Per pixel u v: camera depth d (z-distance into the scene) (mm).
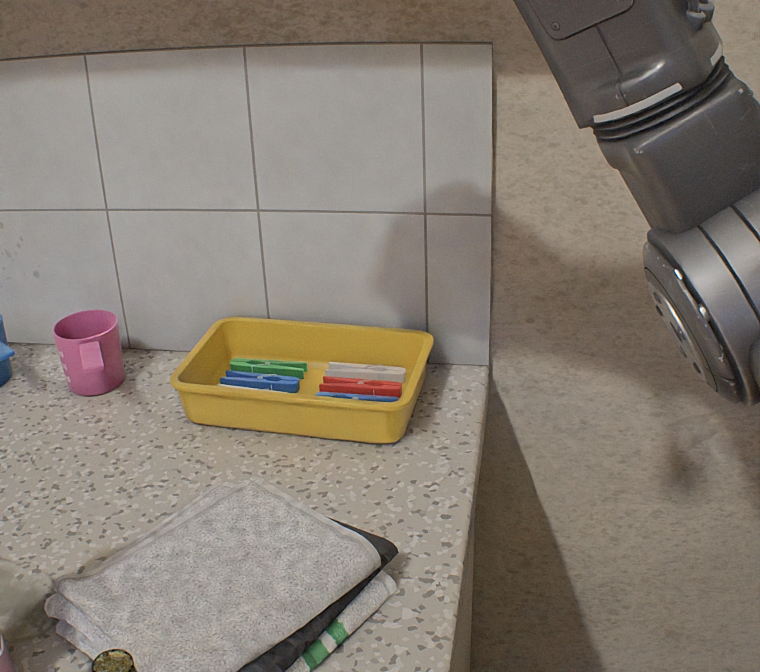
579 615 1008
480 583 1006
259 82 776
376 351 853
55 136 828
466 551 649
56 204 861
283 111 785
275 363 860
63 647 562
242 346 884
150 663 496
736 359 364
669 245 380
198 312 891
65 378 875
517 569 989
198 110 796
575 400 880
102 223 863
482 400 818
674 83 353
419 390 816
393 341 845
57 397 844
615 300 826
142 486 718
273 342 874
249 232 843
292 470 733
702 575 956
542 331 852
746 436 869
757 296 358
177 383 772
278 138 797
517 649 1047
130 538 661
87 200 854
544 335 854
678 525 930
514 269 828
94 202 854
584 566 973
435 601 597
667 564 956
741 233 365
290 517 614
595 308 833
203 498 648
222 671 498
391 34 747
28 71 801
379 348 851
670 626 997
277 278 861
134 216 854
